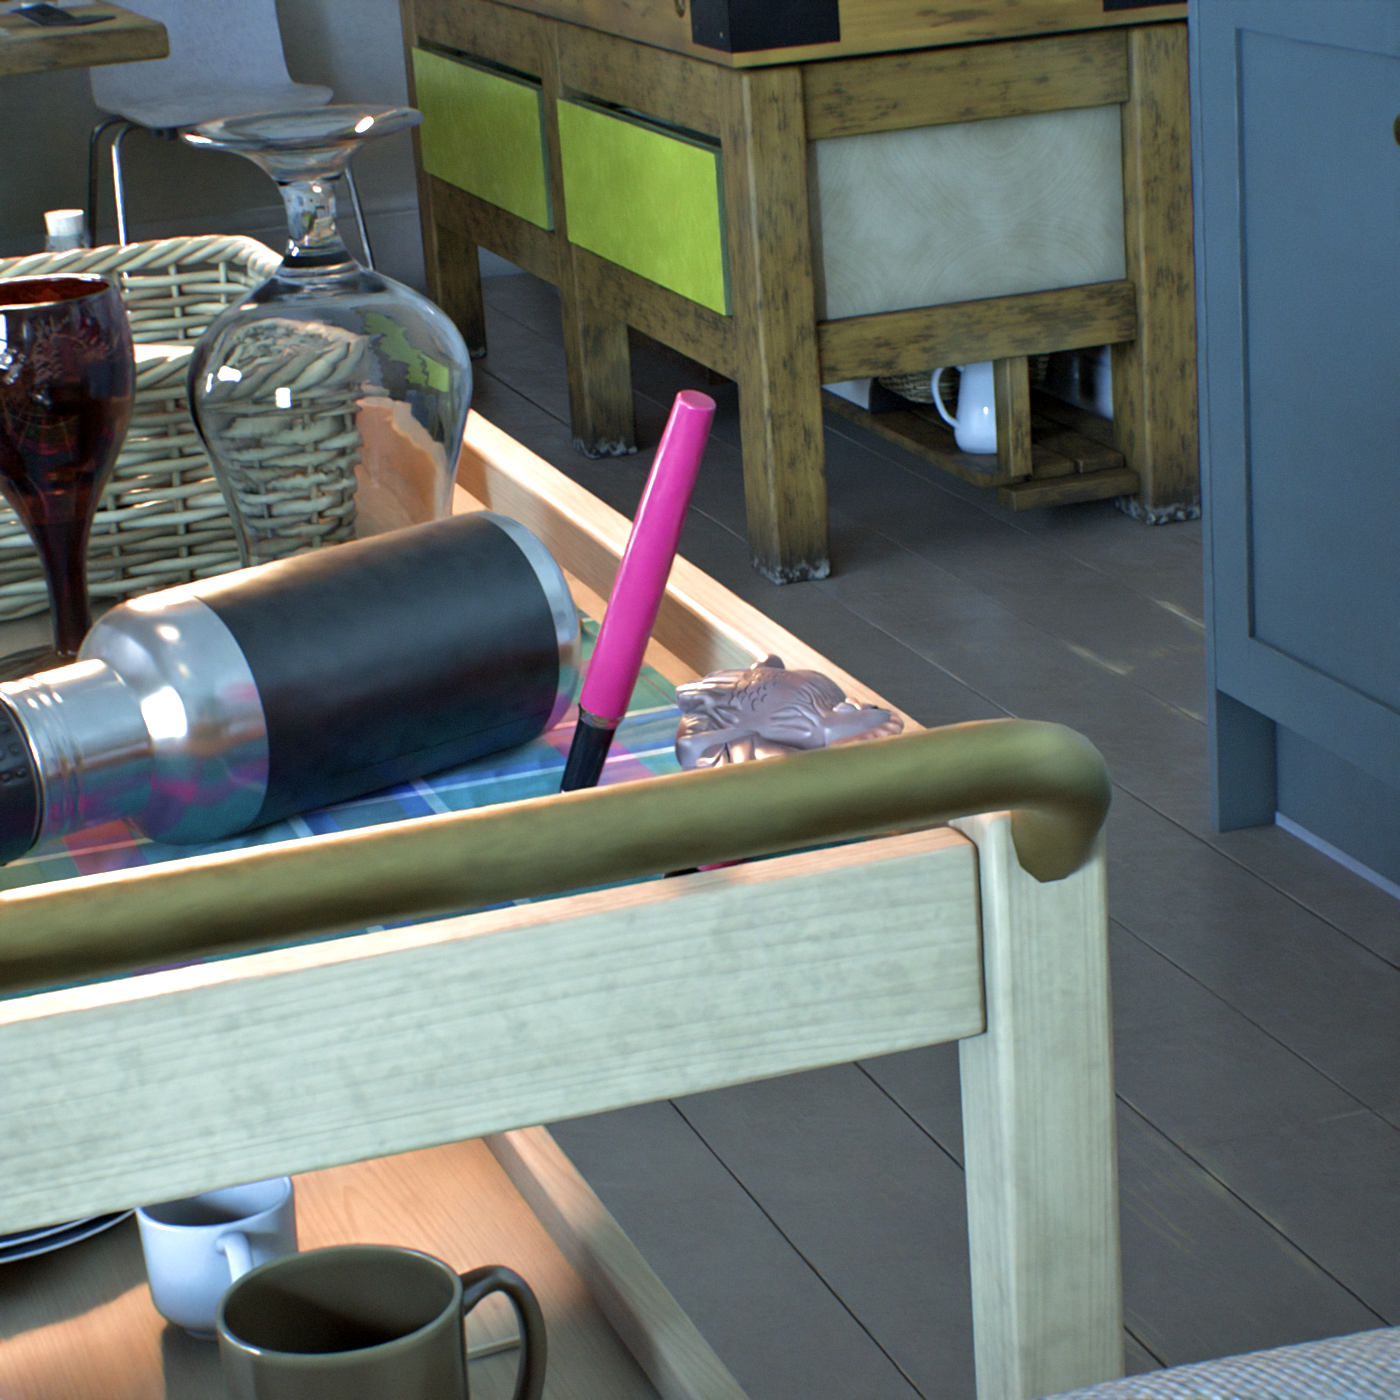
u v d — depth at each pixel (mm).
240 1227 1314
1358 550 3048
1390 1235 2552
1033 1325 884
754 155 4220
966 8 4251
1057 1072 866
